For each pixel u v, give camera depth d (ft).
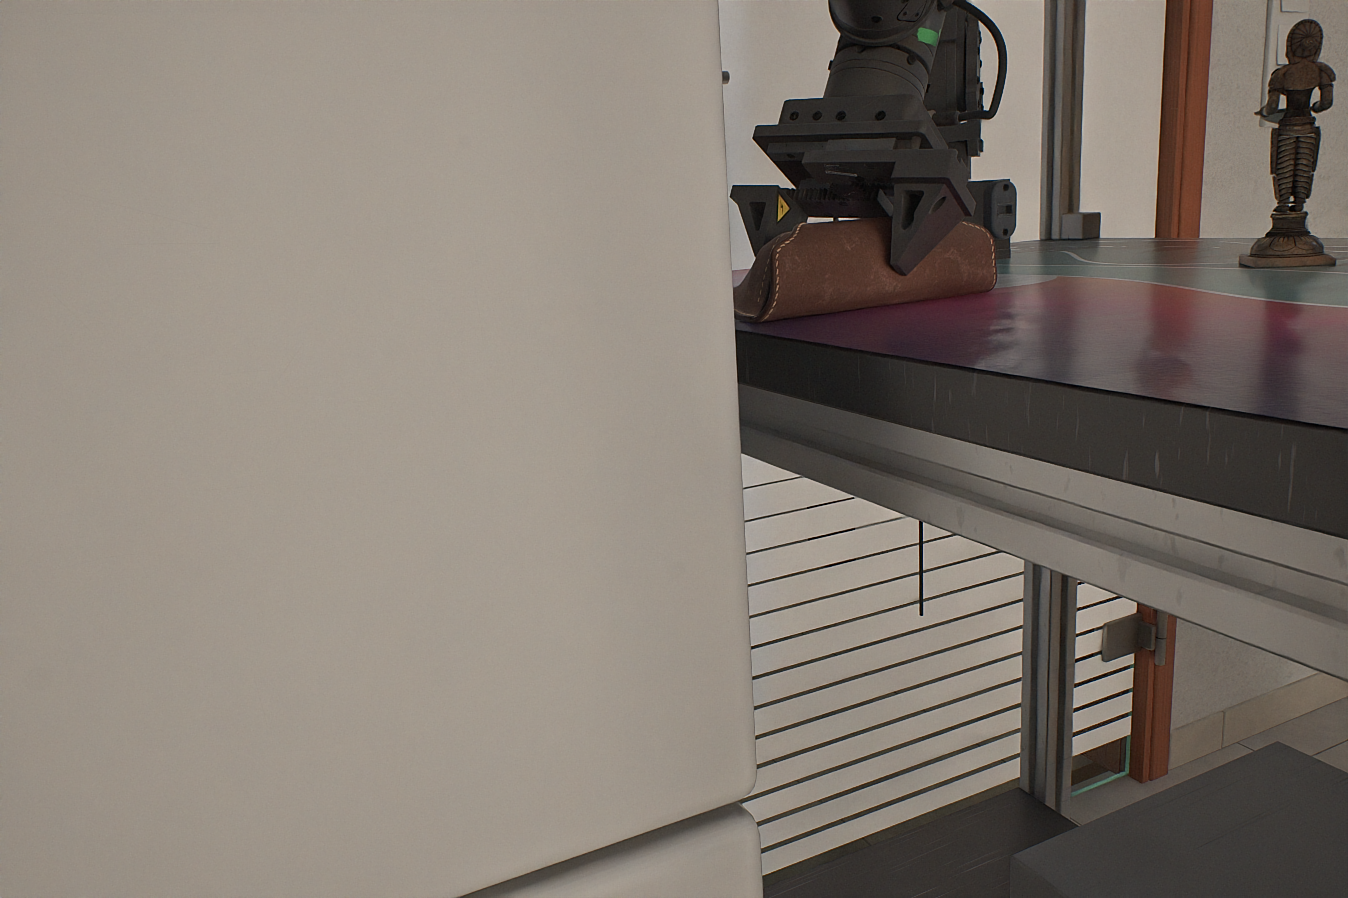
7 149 0.985
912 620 4.535
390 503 1.214
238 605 1.160
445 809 1.322
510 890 1.431
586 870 1.468
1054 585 3.767
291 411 1.145
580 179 1.240
